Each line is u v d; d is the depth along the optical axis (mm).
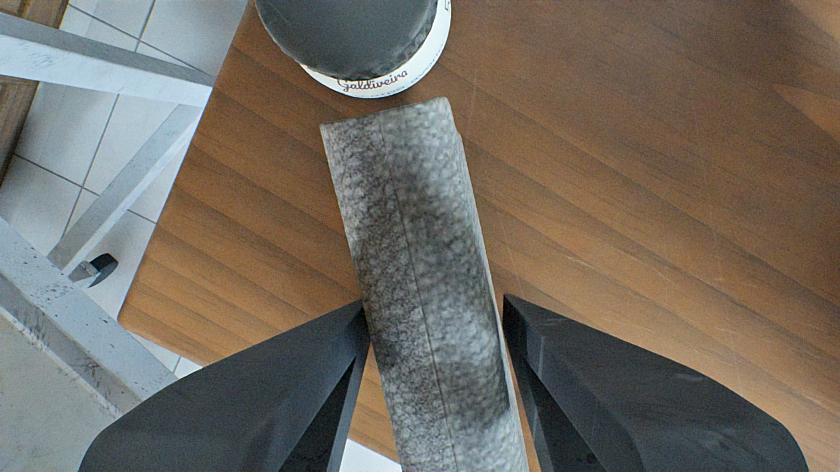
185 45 1059
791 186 208
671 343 219
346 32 164
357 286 224
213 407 79
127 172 886
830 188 208
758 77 204
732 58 203
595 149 211
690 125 207
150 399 81
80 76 572
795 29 201
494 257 219
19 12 918
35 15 942
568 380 94
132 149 1093
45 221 1125
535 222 216
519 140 212
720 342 218
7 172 1115
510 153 213
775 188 209
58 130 1097
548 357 105
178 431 73
